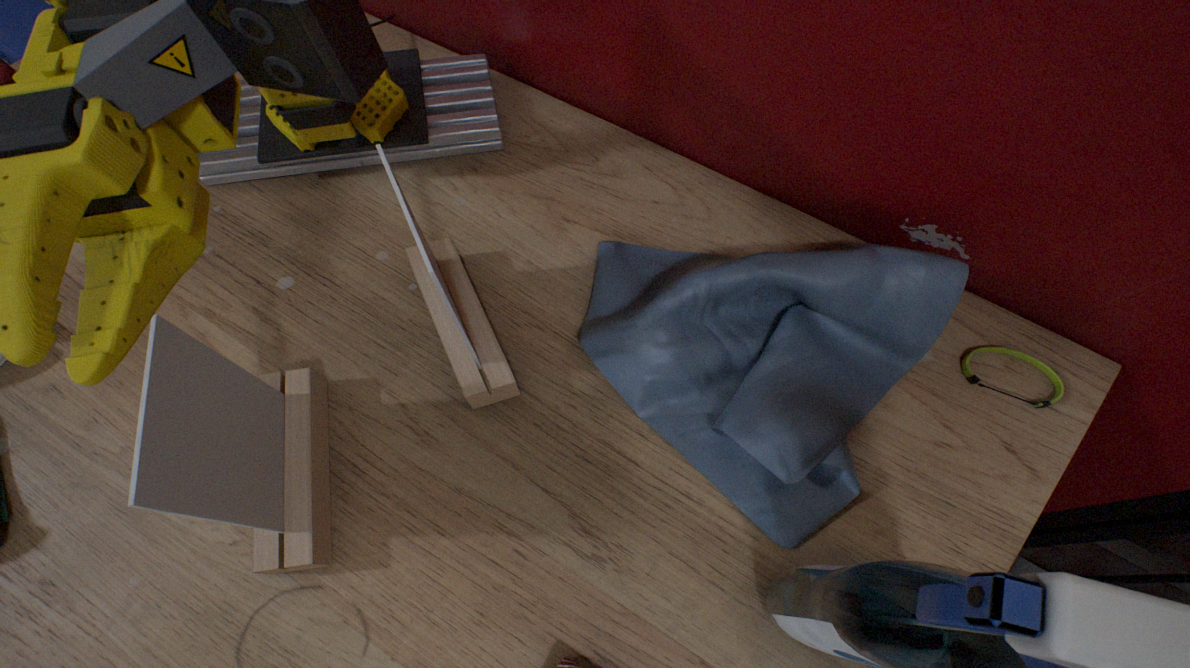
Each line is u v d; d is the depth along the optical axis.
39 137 0.167
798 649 0.377
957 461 0.431
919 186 0.441
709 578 0.396
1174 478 0.541
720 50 0.440
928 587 0.205
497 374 0.425
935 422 0.444
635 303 0.463
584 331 0.453
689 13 0.428
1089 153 0.352
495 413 0.445
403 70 0.555
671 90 0.501
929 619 0.199
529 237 0.515
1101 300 0.432
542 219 0.523
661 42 0.464
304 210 0.527
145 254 0.199
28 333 0.154
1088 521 0.700
